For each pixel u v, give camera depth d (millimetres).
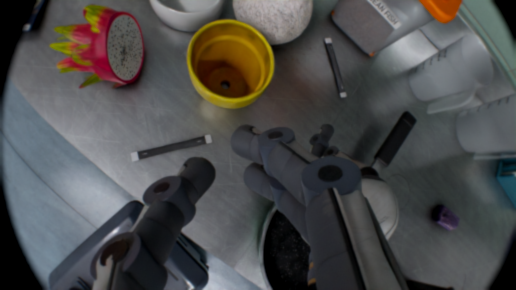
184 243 1013
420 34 483
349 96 411
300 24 319
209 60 318
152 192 101
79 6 317
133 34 292
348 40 428
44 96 290
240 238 333
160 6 306
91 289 776
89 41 241
